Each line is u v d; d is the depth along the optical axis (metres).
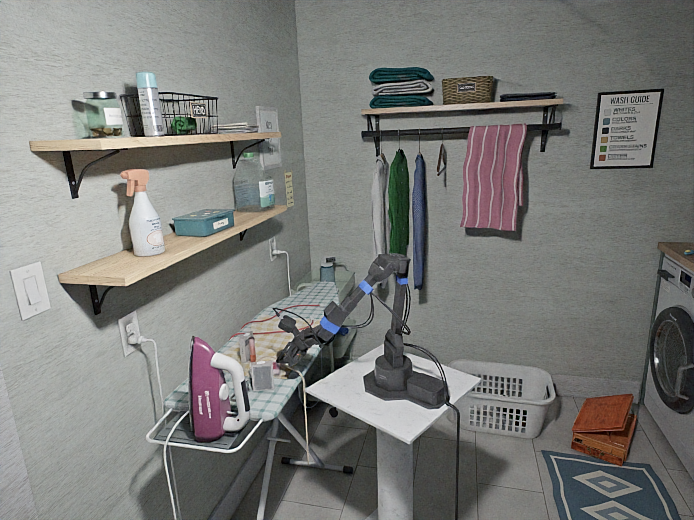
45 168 1.163
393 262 1.435
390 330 1.558
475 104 2.375
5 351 1.078
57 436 1.223
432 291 3.027
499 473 2.348
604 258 2.722
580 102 2.542
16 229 1.094
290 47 2.712
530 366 2.818
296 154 2.855
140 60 1.484
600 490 2.221
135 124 1.468
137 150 1.480
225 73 1.998
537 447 2.525
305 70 2.850
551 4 2.457
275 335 1.880
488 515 2.103
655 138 2.490
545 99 2.294
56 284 1.203
